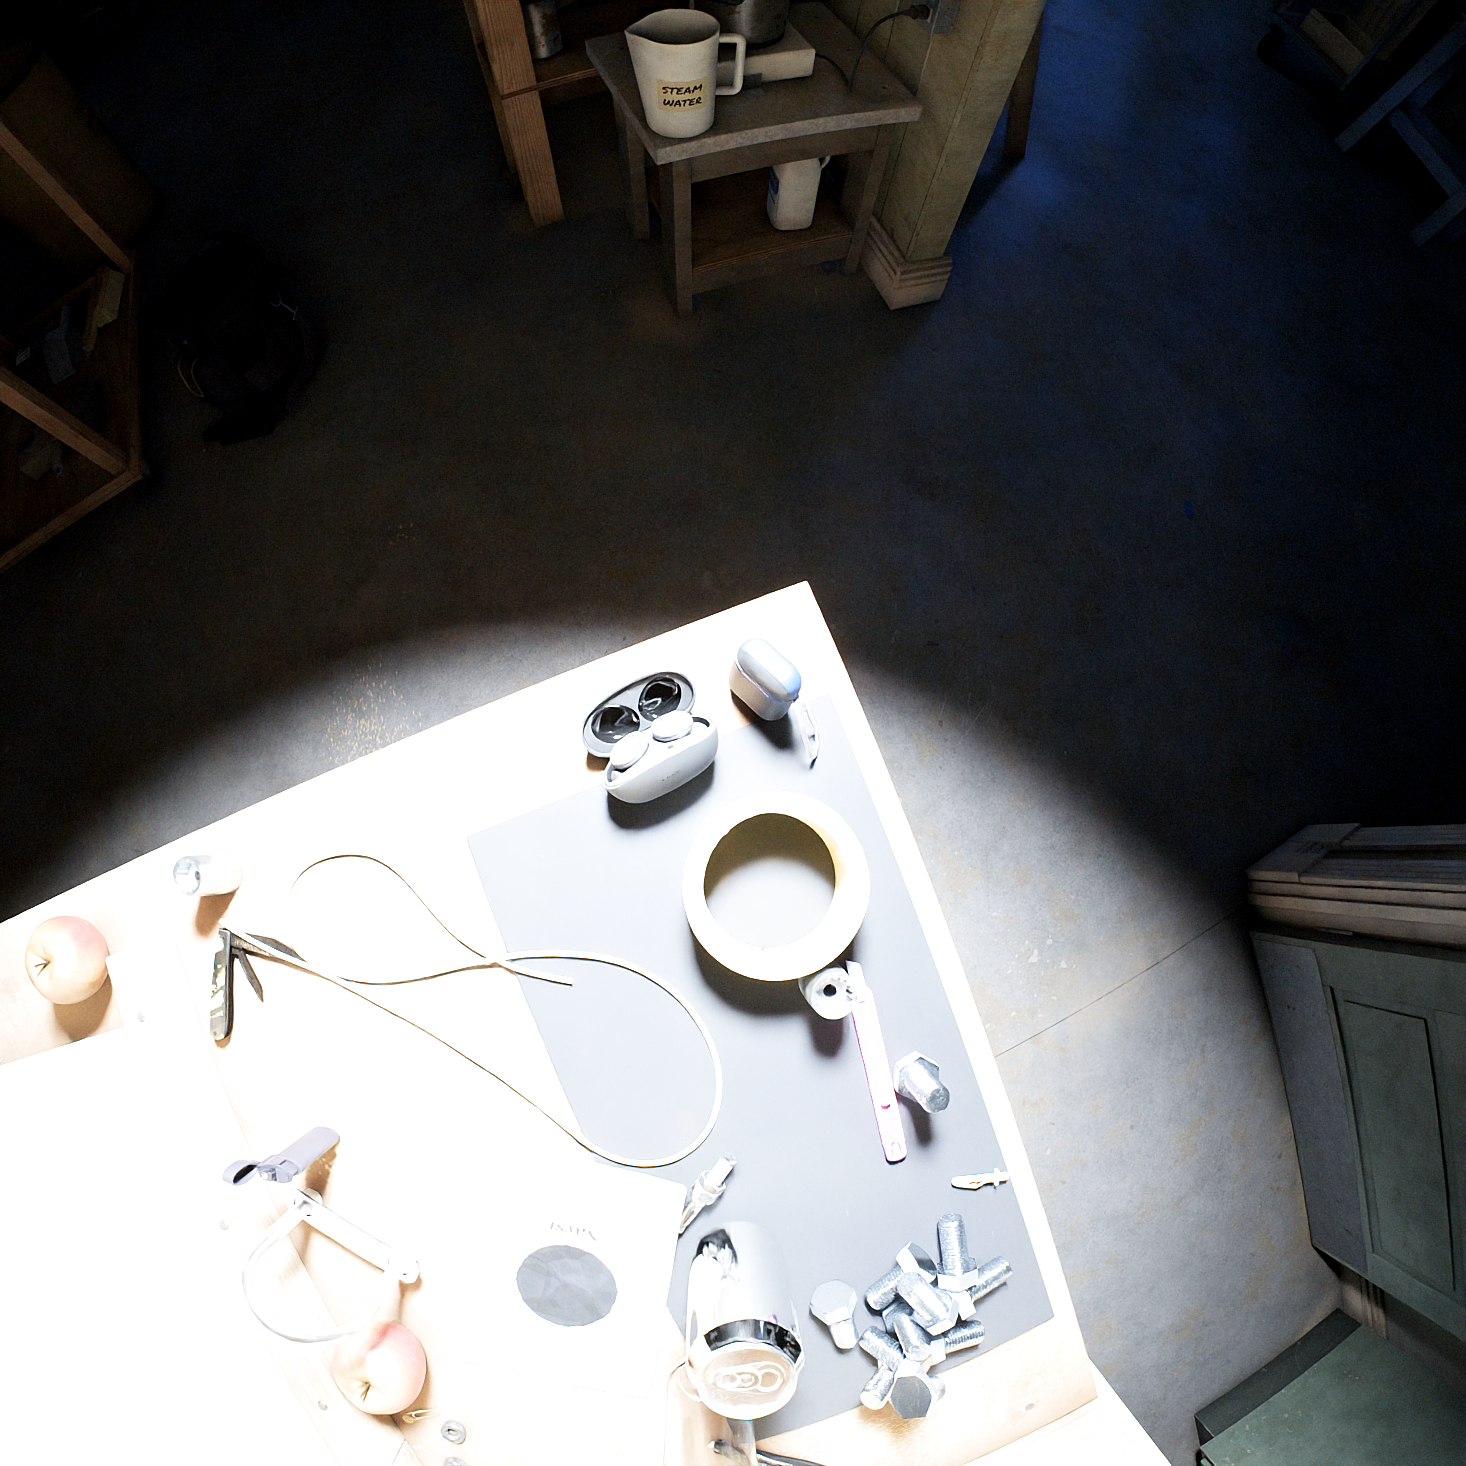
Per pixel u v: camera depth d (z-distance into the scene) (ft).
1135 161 5.358
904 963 1.391
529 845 1.418
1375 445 4.900
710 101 2.966
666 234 4.122
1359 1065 3.201
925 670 4.460
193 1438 0.802
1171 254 5.140
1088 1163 3.965
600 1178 1.309
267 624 4.456
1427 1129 2.636
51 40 6.035
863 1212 1.305
